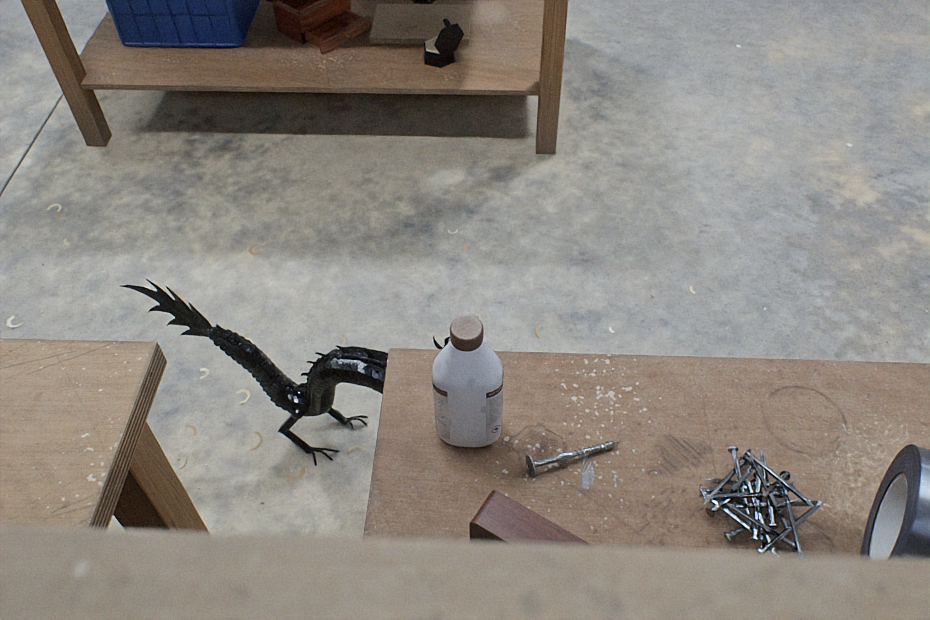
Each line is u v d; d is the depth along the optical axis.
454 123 2.556
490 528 0.654
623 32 2.887
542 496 0.751
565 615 0.143
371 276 2.134
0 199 2.350
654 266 2.145
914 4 2.988
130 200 2.340
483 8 2.585
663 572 0.148
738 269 2.134
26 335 2.020
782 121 2.542
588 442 0.787
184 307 1.606
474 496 0.751
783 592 0.145
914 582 0.146
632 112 2.581
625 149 2.462
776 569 0.148
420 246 2.204
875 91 2.640
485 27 2.511
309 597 0.146
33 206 2.329
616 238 2.214
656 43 2.838
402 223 2.263
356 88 2.312
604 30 2.897
